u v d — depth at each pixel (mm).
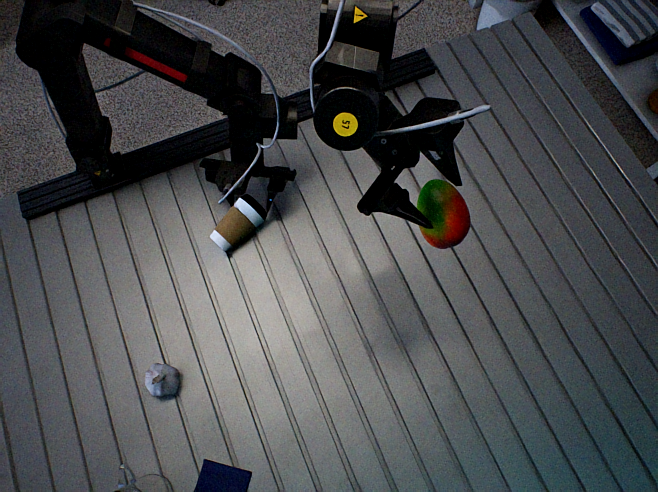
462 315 851
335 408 798
